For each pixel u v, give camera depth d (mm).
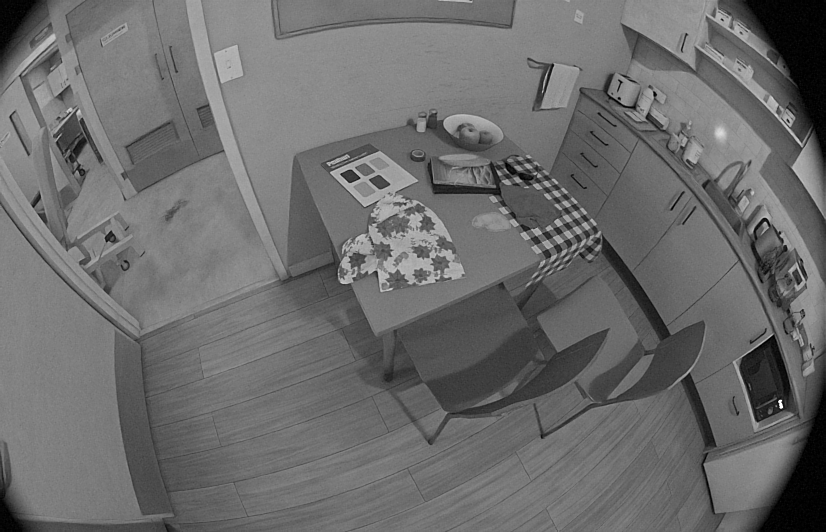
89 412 668
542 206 870
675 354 651
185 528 815
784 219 457
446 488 1057
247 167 1009
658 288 1301
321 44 756
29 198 1573
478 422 1220
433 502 1022
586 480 1003
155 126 1759
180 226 1837
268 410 1229
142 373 1250
